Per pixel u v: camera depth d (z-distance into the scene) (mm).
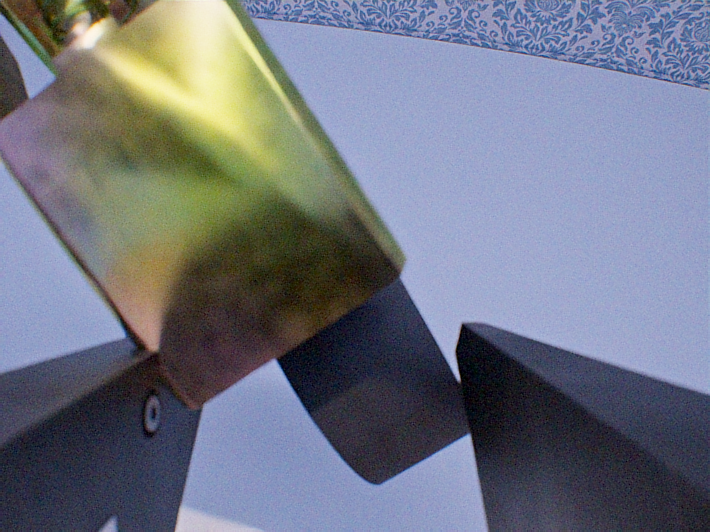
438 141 469
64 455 55
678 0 427
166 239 83
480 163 457
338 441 115
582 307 391
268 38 541
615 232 421
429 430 121
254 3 542
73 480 56
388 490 334
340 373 111
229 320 86
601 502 53
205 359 87
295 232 85
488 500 95
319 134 83
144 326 85
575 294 396
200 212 83
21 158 79
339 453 116
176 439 95
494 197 439
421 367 113
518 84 502
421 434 121
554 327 384
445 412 119
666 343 375
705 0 419
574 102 490
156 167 81
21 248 427
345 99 496
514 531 80
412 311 111
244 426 355
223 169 82
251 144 82
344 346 111
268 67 80
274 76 80
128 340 93
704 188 441
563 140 468
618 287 398
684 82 500
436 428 122
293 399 364
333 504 330
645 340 377
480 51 525
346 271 87
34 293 406
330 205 84
